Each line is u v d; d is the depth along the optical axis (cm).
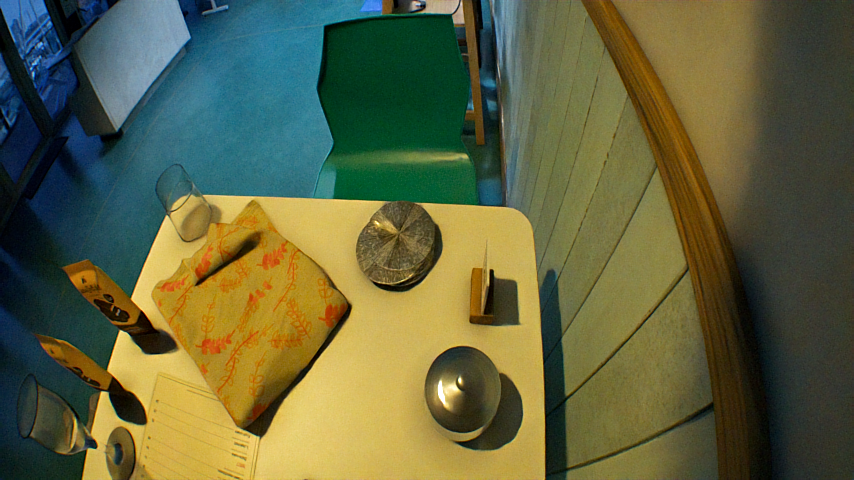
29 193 201.7
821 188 8.0
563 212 57.7
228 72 238.1
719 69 16.9
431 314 44.5
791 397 8.5
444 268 48.0
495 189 152.8
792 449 7.3
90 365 31.0
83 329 123.2
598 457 31.6
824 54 6.7
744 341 12.5
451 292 46.0
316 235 52.7
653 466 20.4
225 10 324.6
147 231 156.3
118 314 37.7
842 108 5.9
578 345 44.3
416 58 86.0
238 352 41.7
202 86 233.0
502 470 33.2
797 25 8.4
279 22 277.6
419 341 42.6
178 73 256.1
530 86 92.1
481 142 167.3
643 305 27.5
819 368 6.9
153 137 205.4
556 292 58.6
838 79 5.9
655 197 26.6
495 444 35.0
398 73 89.2
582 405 39.4
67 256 151.6
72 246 155.9
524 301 44.3
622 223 33.7
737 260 15.4
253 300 45.5
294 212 55.5
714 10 16.3
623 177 33.9
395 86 91.6
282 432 36.9
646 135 27.4
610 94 37.3
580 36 47.8
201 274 47.4
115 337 121.6
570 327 48.8
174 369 41.2
